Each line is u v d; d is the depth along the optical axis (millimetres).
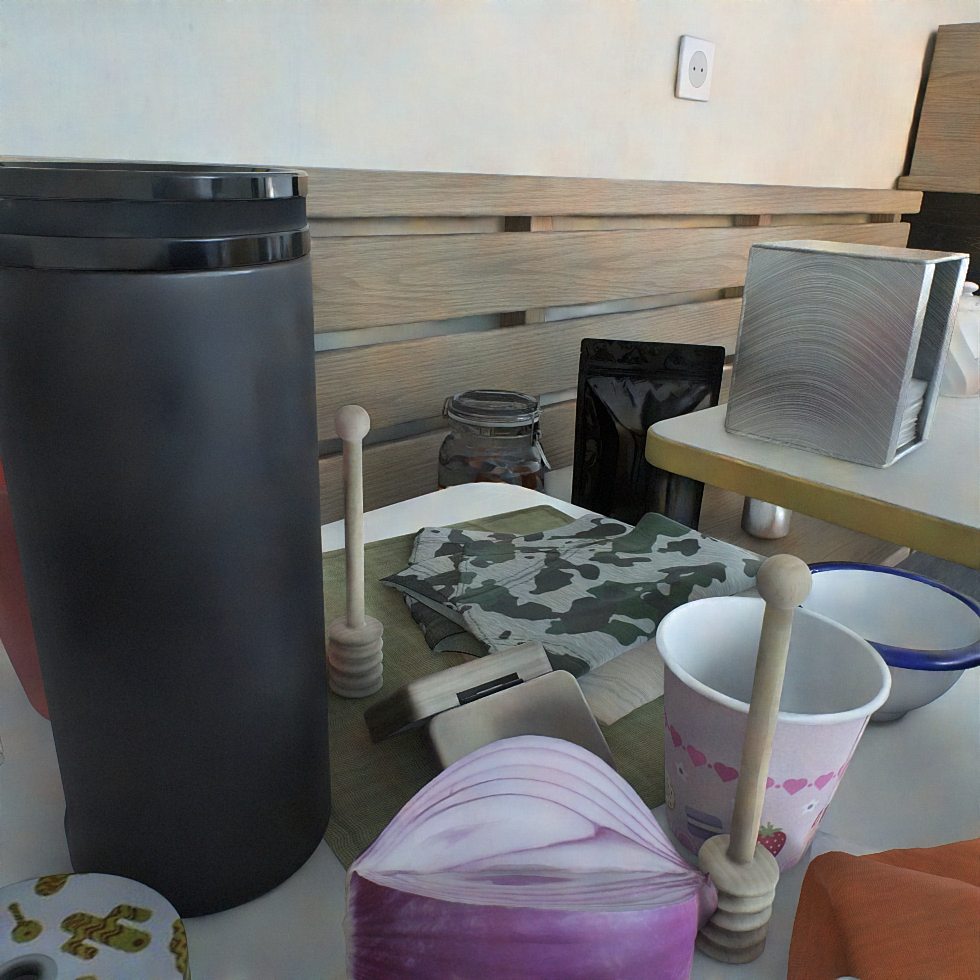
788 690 283
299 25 881
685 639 277
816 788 242
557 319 1284
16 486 194
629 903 179
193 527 194
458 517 507
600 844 206
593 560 416
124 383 179
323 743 250
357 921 182
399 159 1010
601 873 202
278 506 207
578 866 203
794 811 244
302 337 206
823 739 231
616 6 1192
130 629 199
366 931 180
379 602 403
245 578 205
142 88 792
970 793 297
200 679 207
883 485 595
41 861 250
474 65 1049
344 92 937
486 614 365
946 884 219
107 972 196
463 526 492
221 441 191
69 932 207
